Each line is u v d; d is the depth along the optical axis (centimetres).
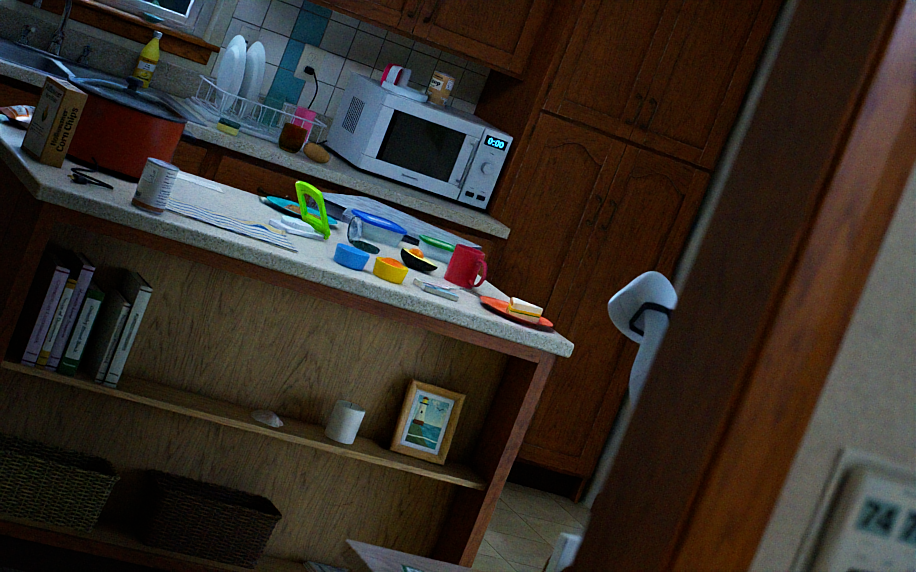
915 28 159.6
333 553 585.4
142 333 546.5
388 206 736.0
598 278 812.6
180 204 547.0
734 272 165.9
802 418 163.3
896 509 167.6
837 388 165.8
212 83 747.9
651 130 807.5
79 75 741.2
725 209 169.4
